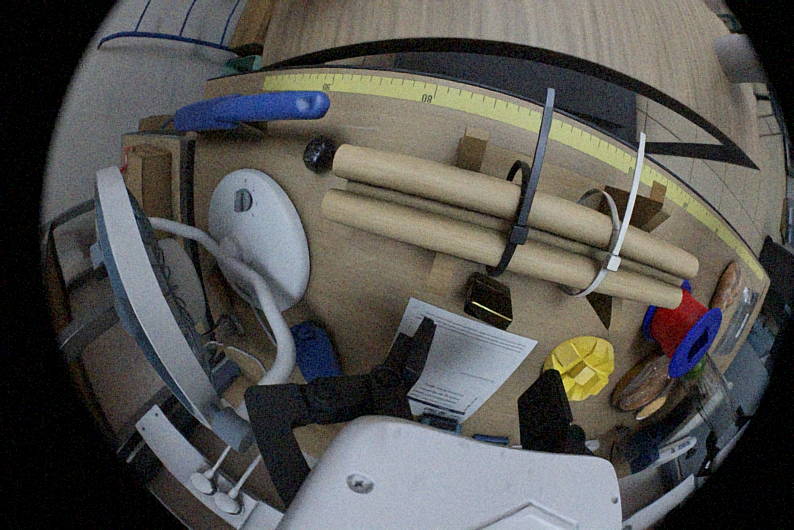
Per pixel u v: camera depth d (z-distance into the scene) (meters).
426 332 0.105
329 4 0.225
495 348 0.248
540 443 0.075
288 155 0.232
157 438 0.101
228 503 0.082
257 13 0.666
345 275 0.257
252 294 0.270
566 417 0.074
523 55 0.240
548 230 0.123
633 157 0.166
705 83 0.130
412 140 0.206
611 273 0.119
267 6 0.651
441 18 0.214
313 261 0.261
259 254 0.242
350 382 0.073
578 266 0.122
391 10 0.219
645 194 0.172
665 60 0.152
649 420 0.249
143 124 0.504
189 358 0.080
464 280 0.233
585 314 0.218
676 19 0.106
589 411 0.258
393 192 0.144
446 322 0.249
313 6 0.228
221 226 0.248
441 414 0.300
